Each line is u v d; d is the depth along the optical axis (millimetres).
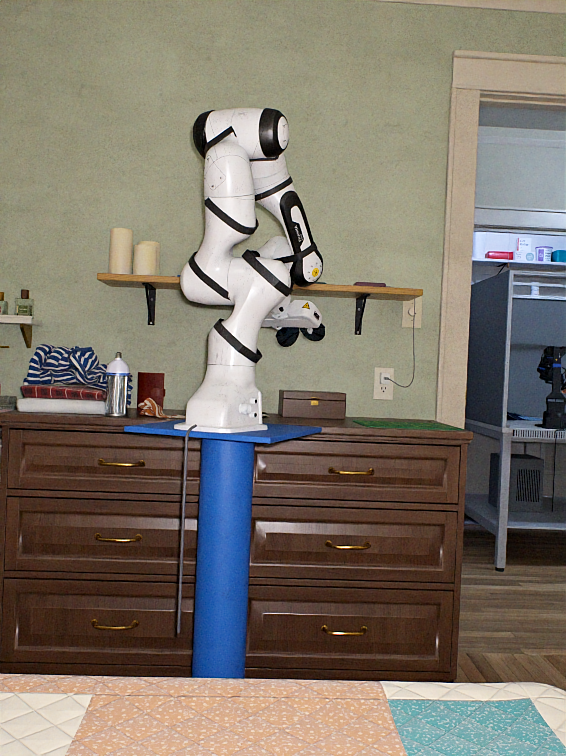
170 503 2084
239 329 1613
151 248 2361
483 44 2597
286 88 2565
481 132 4893
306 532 2107
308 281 1864
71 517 2077
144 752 809
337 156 2577
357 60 2576
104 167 2538
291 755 816
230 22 2551
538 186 4918
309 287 2370
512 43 2602
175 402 2563
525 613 3167
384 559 2122
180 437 2082
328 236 2580
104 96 2534
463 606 3224
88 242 2539
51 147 2527
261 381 2577
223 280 1614
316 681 998
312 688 969
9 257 2526
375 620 2120
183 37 2544
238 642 1636
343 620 2115
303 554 2109
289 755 816
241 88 2557
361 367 2594
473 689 987
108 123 2536
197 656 1637
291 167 2570
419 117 2590
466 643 2782
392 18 2579
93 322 2544
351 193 2582
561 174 4925
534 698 959
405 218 2593
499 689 987
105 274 2336
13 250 2527
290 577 2104
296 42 2564
